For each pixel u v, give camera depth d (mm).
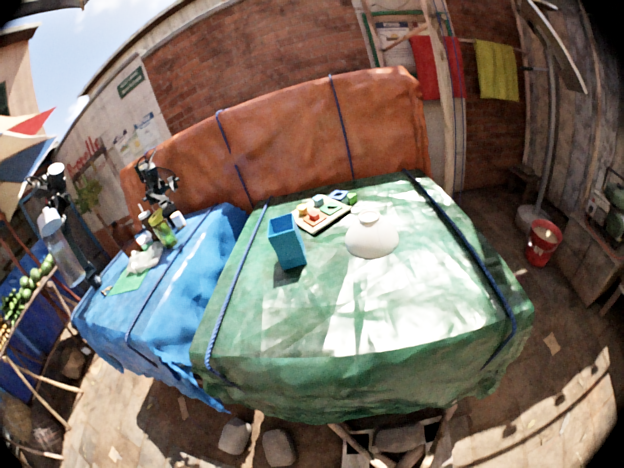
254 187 1064
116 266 847
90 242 2634
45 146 1163
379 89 741
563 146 848
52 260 1106
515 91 1015
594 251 449
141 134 1712
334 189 880
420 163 911
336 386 344
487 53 896
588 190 634
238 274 595
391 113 810
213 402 552
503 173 1655
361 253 517
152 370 558
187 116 1630
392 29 1074
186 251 730
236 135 917
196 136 929
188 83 1438
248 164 1003
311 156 956
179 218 906
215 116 886
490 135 1459
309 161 968
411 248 495
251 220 862
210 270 724
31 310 1245
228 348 406
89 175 2004
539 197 1003
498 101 1237
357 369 332
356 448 485
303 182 1035
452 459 372
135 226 1238
